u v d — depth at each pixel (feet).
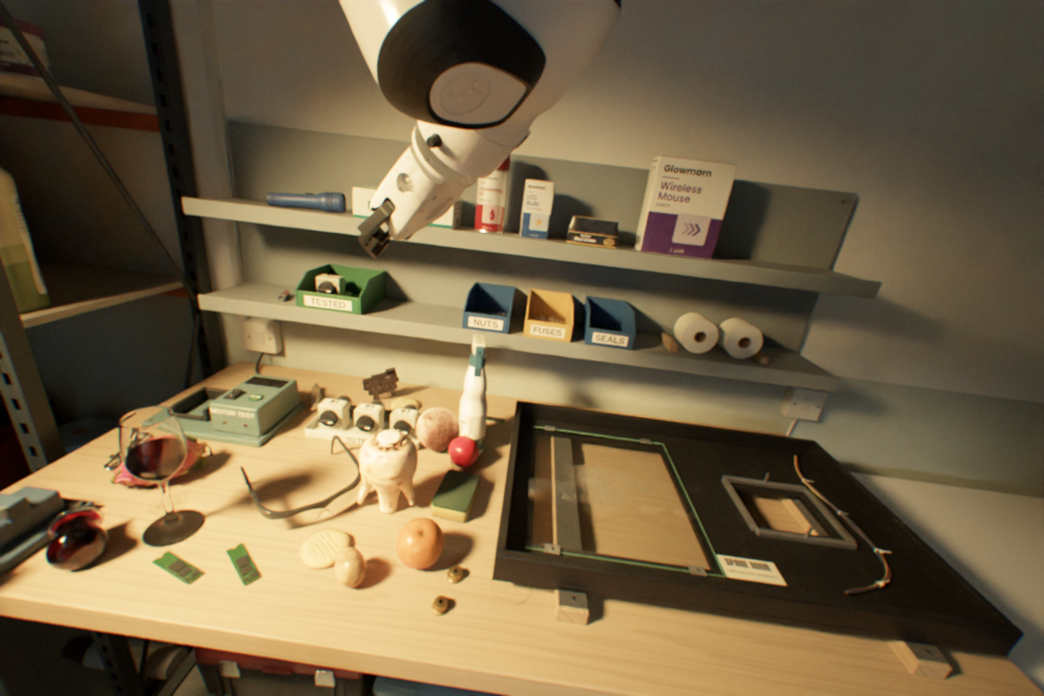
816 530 2.436
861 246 3.151
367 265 3.451
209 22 2.926
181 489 2.312
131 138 3.284
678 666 1.714
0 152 3.402
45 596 1.698
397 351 3.756
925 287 3.218
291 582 1.871
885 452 3.735
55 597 1.698
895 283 3.225
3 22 2.280
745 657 1.780
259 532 2.103
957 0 2.608
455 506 2.279
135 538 1.993
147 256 3.621
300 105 3.107
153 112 3.027
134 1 2.953
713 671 1.711
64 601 1.688
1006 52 2.679
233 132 3.167
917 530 2.865
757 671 1.730
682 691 1.627
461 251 3.350
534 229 2.879
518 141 1.173
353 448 2.820
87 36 3.055
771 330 3.382
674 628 1.867
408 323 2.988
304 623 1.711
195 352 3.921
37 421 2.431
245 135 3.167
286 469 2.555
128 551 1.925
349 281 3.476
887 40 2.704
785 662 1.779
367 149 3.136
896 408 3.582
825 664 1.789
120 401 4.187
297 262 3.488
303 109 3.115
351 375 3.879
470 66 0.771
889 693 1.706
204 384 3.384
